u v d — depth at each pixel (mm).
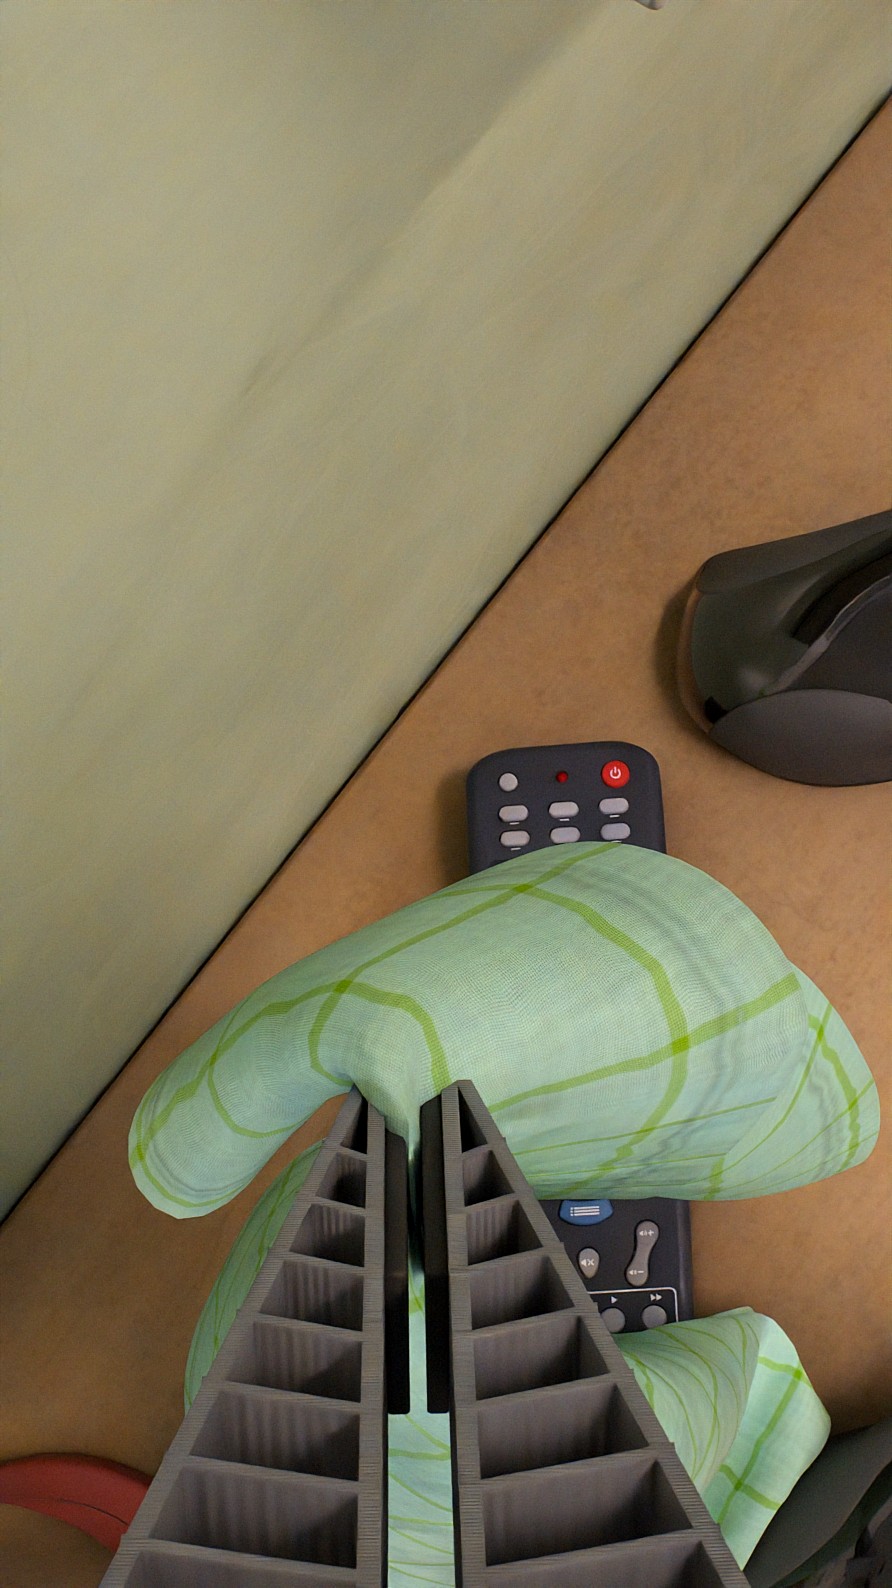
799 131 589
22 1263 545
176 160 342
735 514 590
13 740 411
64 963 494
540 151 456
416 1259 198
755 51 526
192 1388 431
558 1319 165
